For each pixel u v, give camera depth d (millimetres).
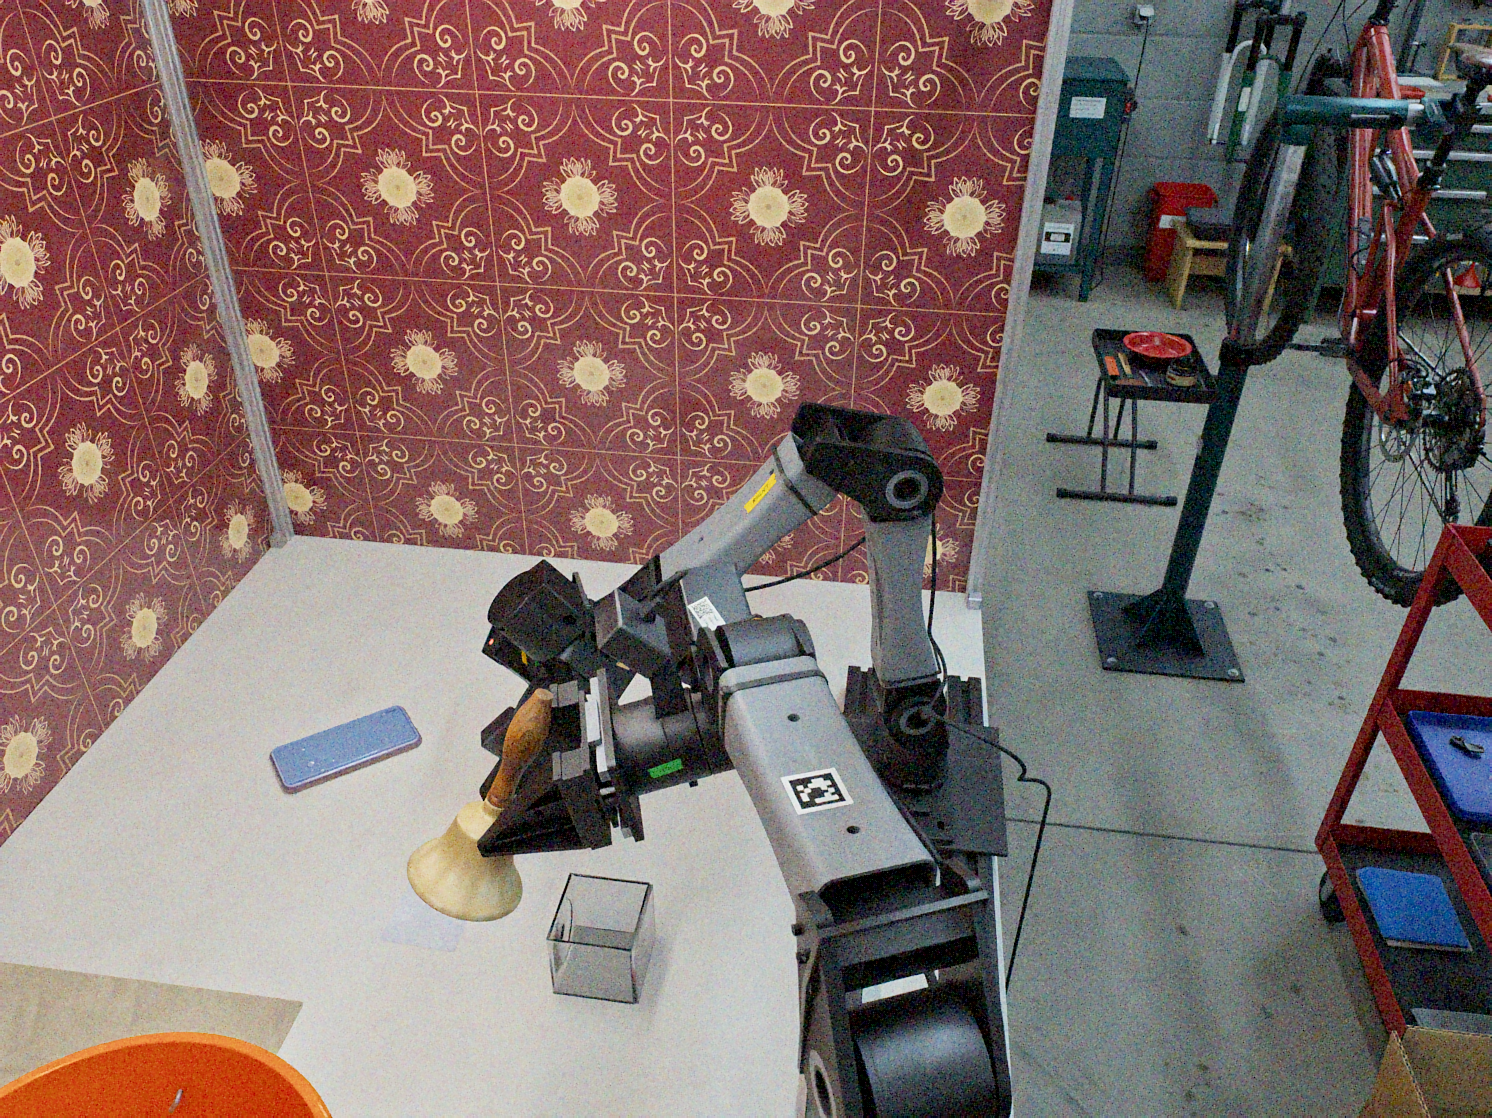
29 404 1158
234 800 1229
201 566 1483
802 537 1563
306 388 1540
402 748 1289
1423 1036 987
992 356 1384
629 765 734
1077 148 4611
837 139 1270
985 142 1251
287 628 1488
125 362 1299
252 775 1261
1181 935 2139
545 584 990
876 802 560
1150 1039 1955
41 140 1144
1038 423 3950
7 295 1117
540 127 1307
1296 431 3925
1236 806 2422
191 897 1119
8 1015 1006
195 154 1364
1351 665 2835
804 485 957
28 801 1205
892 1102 484
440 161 1344
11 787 1179
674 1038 997
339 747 1285
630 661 699
